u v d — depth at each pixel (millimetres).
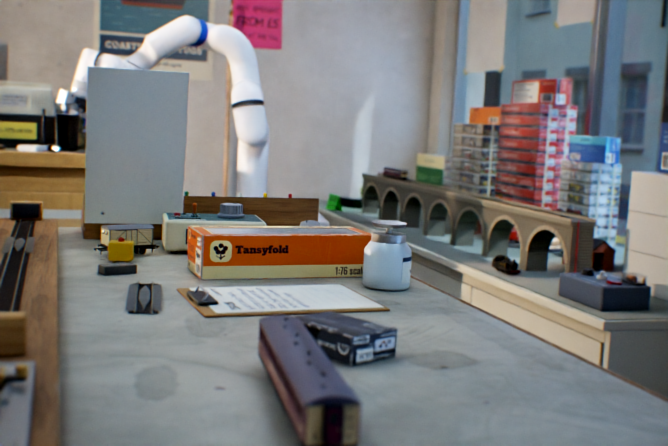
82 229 1534
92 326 899
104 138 1440
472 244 3280
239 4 4616
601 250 2826
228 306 1003
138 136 1455
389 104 4929
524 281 2580
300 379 595
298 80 4762
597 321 2123
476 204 3098
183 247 1376
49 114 2825
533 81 3647
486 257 3015
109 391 696
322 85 4804
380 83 4898
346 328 821
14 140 2767
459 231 3257
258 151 2833
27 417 566
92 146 1439
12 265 1108
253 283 1169
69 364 763
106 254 1344
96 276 1166
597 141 3247
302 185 4845
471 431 644
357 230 1292
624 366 2133
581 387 767
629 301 2220
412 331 943
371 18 4835
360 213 4237
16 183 2639
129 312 963
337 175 4895
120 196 1476
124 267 1188
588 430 658
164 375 745
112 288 1093
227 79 4593
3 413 571
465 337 928
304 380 592
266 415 657
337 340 804
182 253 1388
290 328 727
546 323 2380
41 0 4337
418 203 3734
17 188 2642
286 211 1584
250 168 2819
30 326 814
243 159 2823
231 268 1188
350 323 843
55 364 698
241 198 1557
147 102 1442
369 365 805
